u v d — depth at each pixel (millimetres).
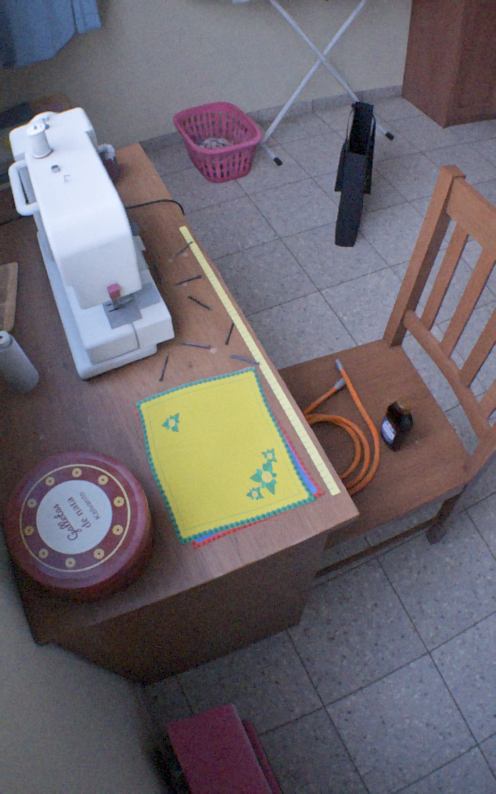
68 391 904
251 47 2319
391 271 2065
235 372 907
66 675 761
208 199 2334
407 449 1165
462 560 1462
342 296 2003
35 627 695
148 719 1210
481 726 1197
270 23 2246
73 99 2197
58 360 939
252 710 1277
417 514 1548
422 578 1444
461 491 1174
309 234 2188
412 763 1165
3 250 1105
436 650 1330
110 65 2140
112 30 2012
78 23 1618
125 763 809
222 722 970
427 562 1468
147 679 1245
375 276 2053
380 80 2715
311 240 2169
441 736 1197
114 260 760
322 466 813
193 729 964
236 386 893
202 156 2270
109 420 871
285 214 2260
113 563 671
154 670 1178
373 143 2037
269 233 2199
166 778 1046
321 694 1291
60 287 991
